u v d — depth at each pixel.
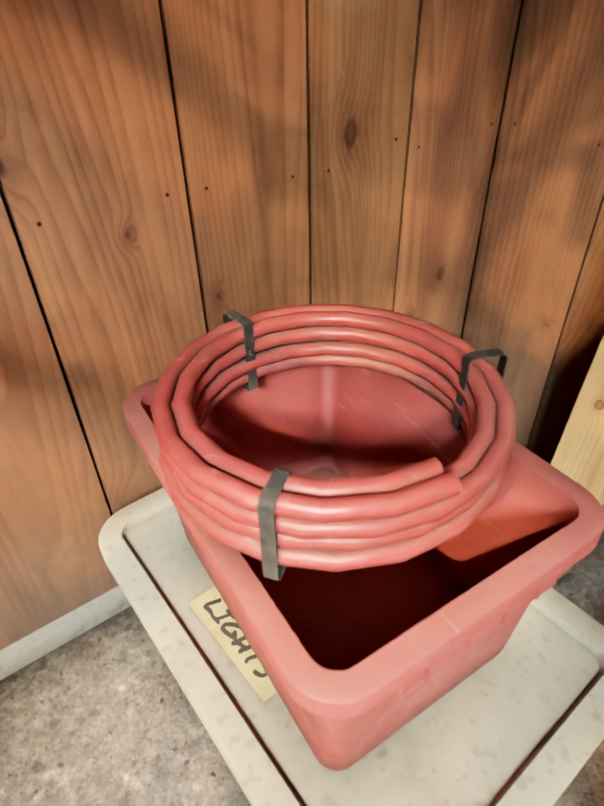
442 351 0.550
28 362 0.646
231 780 0.749
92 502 0.801
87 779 0.754
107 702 0.834
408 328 0.578
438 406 0.590
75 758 0.775
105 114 0.571
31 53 0.512
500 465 0.422
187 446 0.421
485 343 1.134
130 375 0.737
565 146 0.861
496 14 0.817
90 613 0.910
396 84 0.770
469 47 0.816
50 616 0.859
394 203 0.876
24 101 0.526
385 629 0.615
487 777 0.507
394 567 0.680
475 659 0.541
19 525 0.746
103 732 0.801
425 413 0.612
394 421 0.665
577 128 0.837
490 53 0.846
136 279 0.677
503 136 0.937
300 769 0.515
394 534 0.391
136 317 0.701
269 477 0.383
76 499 0.781
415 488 0.374
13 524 0.740
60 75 0.533
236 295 0.778
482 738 0.533
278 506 0.370
